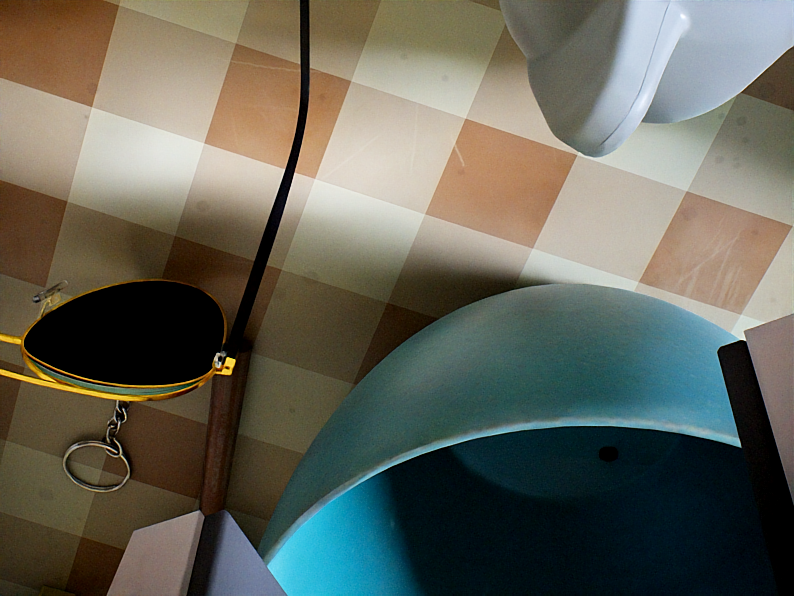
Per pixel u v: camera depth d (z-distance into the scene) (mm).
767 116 394
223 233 429
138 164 420
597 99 231
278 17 392
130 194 425
